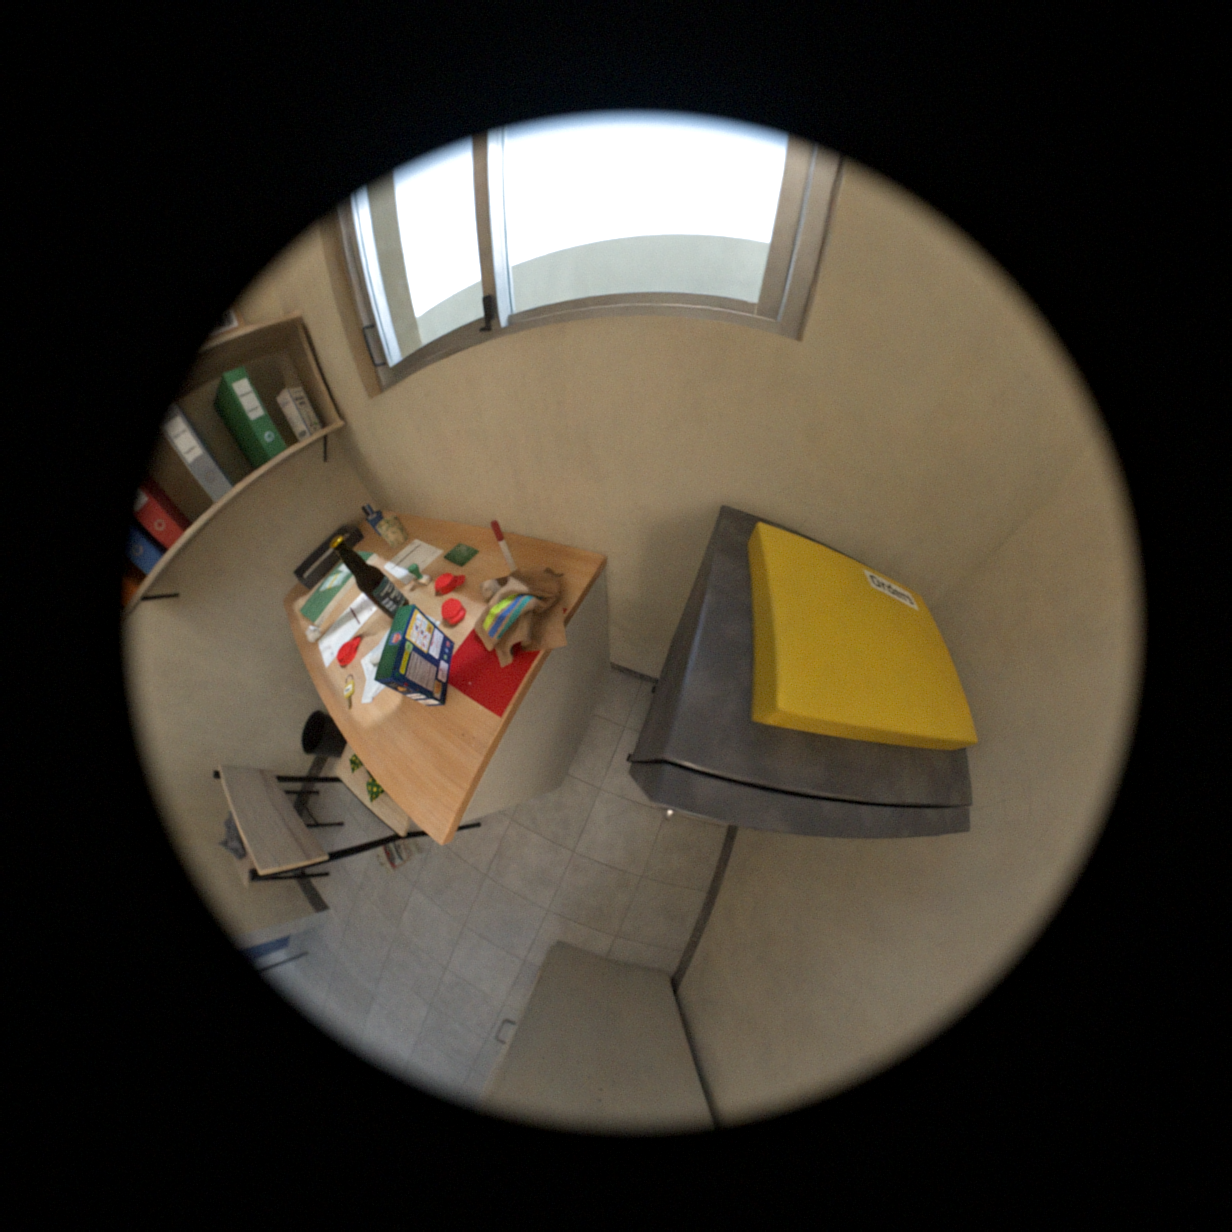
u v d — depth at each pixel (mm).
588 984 273
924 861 116
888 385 117
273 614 375
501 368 247
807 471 257
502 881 566
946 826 79
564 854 674
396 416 339
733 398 223
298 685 509
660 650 838
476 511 575
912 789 109
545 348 216
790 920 254
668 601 613
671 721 158
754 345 158
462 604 443
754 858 512
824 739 146
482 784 291
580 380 255
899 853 164
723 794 130
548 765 601
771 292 123
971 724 103
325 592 412
